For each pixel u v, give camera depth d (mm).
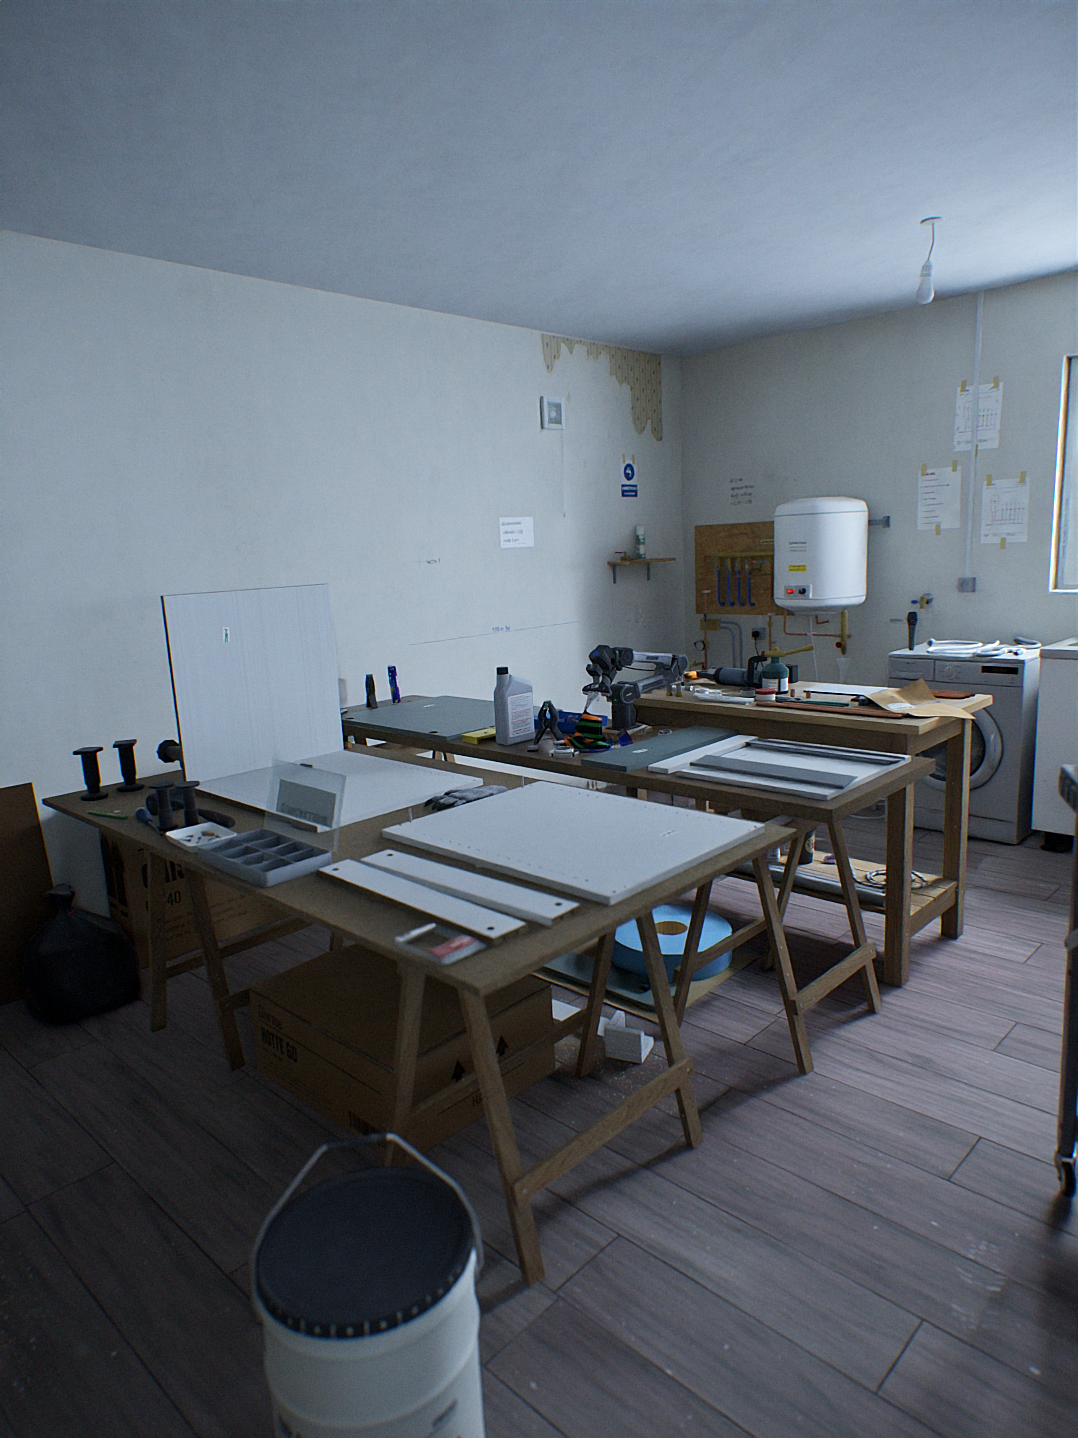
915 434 4753
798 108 2424
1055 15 2056
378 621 4231
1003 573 4576
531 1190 1859
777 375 5214
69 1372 1716
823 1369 1644
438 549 4439
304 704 3060
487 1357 1698
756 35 2062
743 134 2561
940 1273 1840
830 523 4687
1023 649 4161
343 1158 2266
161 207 2892
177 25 1923
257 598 2903
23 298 3092
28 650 3202
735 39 2074
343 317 3951
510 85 2226
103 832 3391
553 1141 2290
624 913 1730
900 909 2928
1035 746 4246
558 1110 2413
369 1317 1291
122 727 3454
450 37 2008
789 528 4792
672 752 2845
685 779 2583
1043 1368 1631
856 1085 2462
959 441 4614
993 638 4658
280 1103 2505
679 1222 2003
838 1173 2132
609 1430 1551
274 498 3803
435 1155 2259
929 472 4735
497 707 3120
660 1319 1761
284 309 3756
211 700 2827
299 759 3067
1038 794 4069
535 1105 2439
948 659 4244
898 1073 2508
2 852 3173
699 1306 1786
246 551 3737
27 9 1852
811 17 2004
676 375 5621
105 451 3319
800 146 2661
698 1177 2139
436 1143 2290
